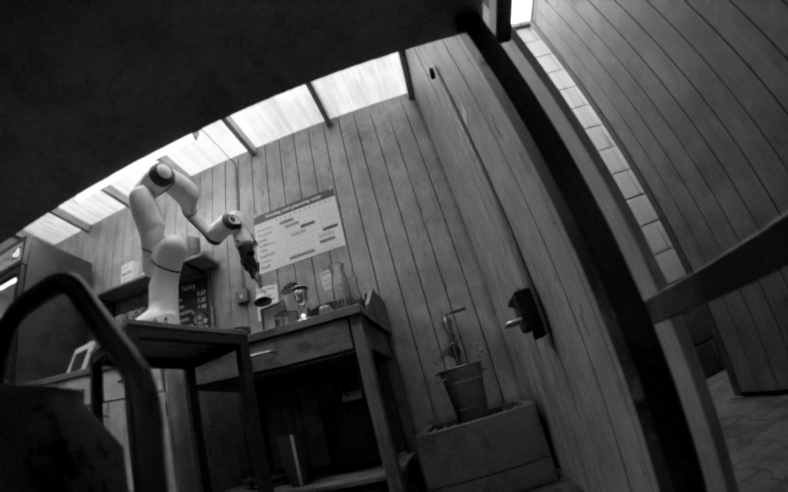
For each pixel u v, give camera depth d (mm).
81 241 2771
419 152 2347
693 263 1273
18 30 258
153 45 349
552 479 1162
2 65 279
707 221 1130
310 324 1408
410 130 2428
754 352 979
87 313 201
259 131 2558
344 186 2362
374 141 2451
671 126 1181
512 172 873
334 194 2354
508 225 1061
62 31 286
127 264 2362
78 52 315
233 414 1850
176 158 2525
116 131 434
